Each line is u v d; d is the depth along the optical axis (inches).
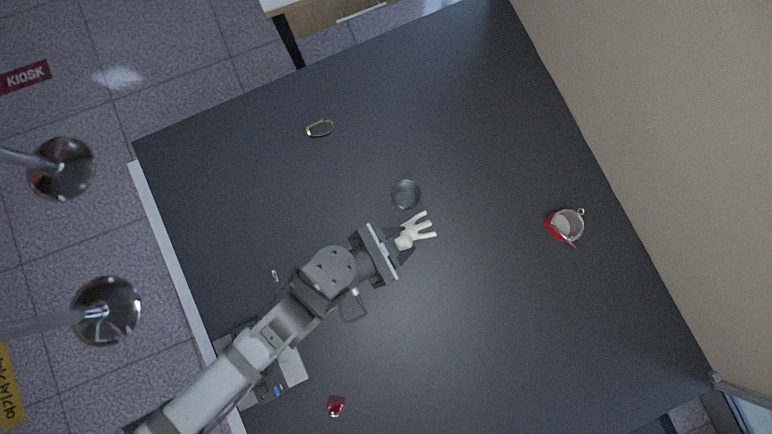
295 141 37.64
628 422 34.58
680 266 33.23
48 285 65.42
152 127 69.23
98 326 63.00
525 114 38.26
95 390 63.30
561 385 34.93
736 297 29.10
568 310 35.81
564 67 36.22
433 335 35.39
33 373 63.55
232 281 35.82
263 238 36.38
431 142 37.78
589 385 34.96
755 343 29.36
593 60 32.26
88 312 59.64
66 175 66.24
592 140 37.04
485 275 36.15
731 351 32.06
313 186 37.08
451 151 37.68
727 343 32.08
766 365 29.31
